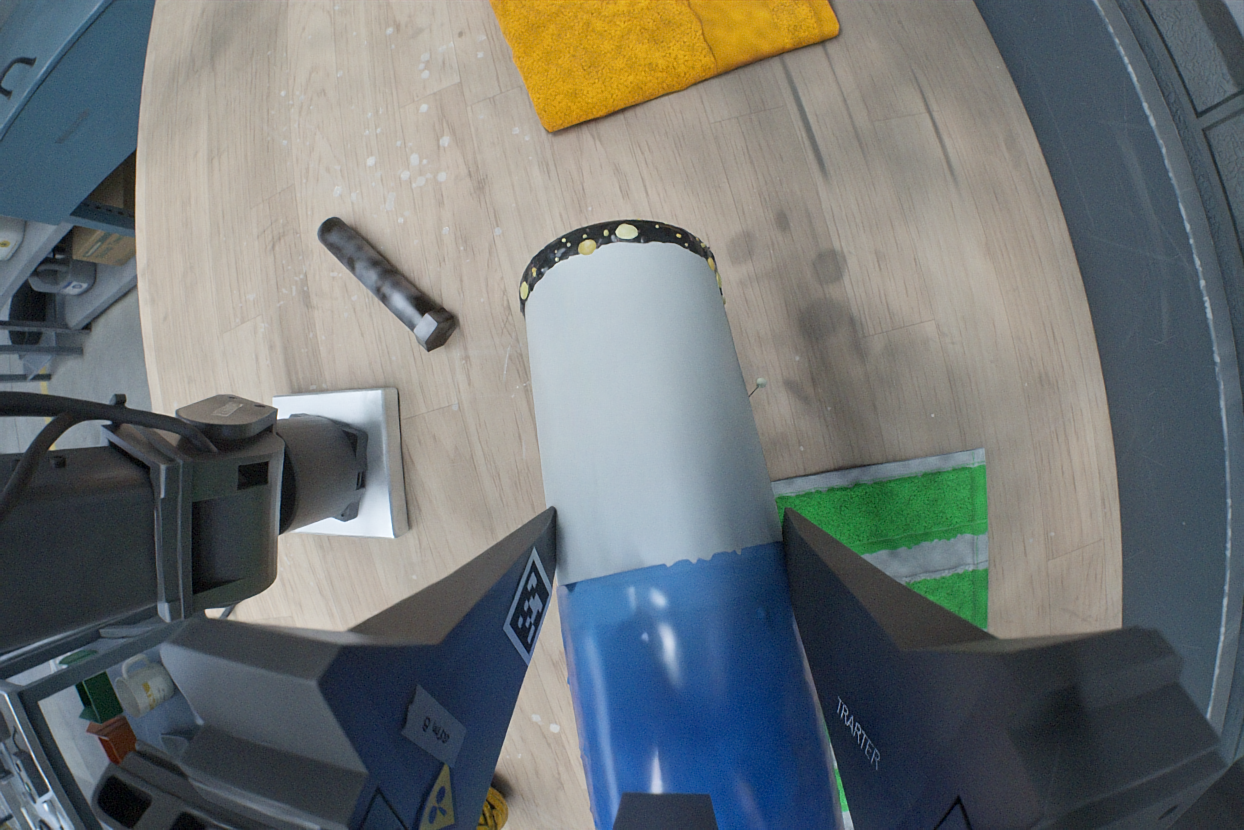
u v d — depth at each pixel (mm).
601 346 122
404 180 288
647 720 95
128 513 125
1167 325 183
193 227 313
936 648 62
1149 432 210
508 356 286
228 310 311
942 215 252
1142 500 222
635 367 119
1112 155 186
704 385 121
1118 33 150
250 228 305
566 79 255
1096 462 247
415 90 285
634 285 126
